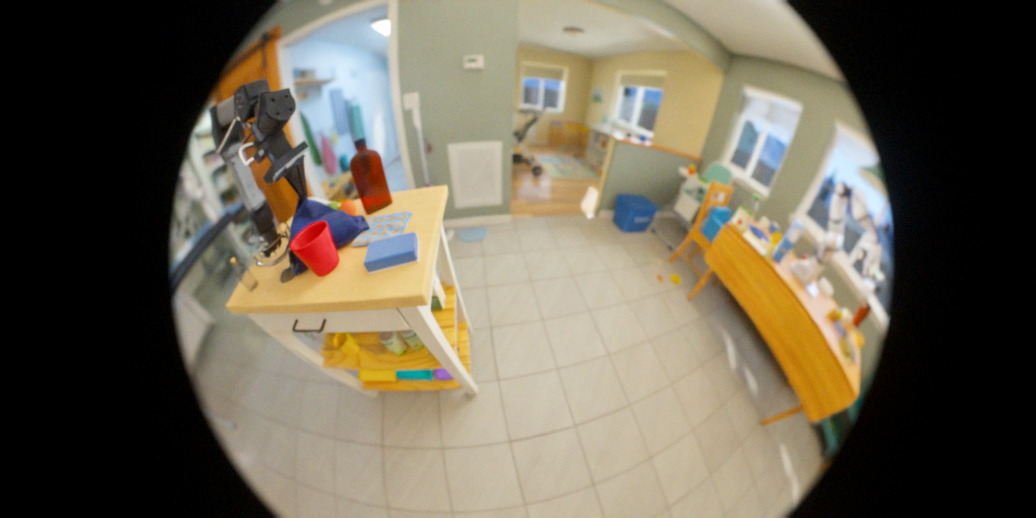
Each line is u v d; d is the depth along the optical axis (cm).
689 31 90.0
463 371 70.9
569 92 412.9
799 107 60.3
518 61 341.8
